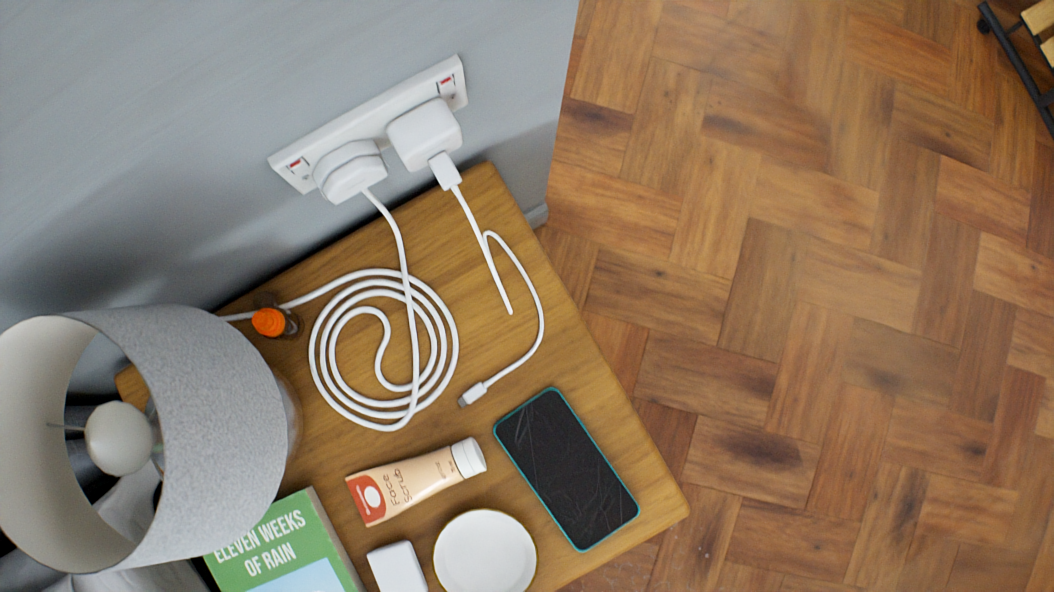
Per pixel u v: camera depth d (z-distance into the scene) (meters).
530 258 0.819
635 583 1.355
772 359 1.392
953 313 1.402
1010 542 1.361
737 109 1.432
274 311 0.729
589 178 1.418
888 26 1.453
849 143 1.429
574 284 1.401
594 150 1.423
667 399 1.384
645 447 0.803
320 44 0.448
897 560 1.359
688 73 1.438
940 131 1.434
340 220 0.803
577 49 1.440
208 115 0.450
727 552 1.360
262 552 0.761
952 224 1.418
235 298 0.857
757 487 1.371
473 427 0.804
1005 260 1.413
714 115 1.431
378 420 0.803
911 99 1.439
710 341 1.394
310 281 0.815
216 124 0.467
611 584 1.354
